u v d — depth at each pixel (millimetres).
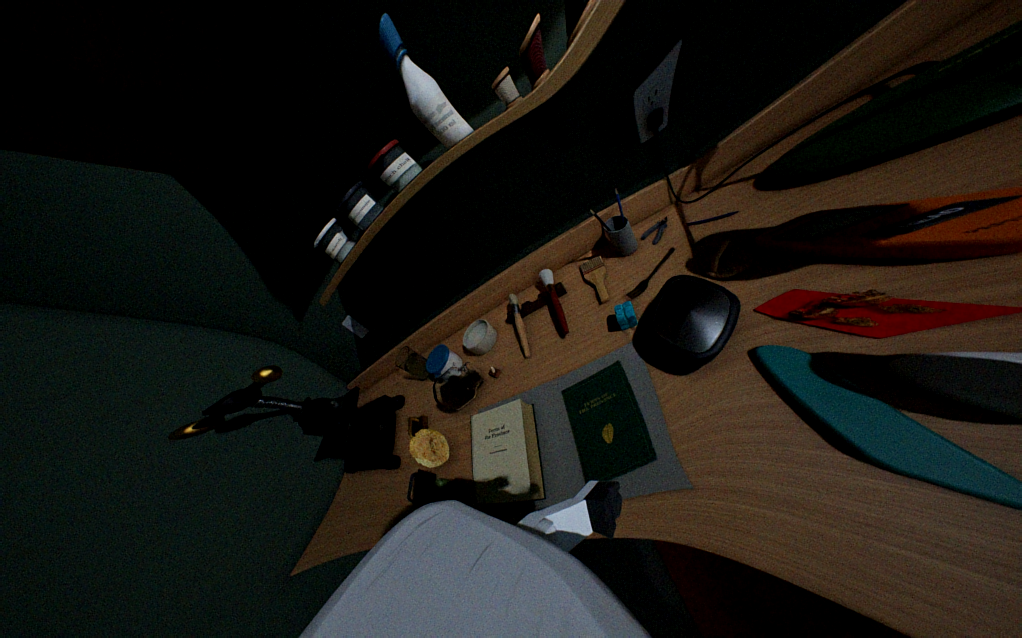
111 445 662
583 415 462
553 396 532
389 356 973
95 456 652
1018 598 220
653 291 514
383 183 533
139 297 699
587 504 79
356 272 715
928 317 282
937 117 377
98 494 641
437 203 607
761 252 384
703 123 484
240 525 698
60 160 498
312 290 726
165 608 645
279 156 456
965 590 223
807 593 669
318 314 810
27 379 667
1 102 339
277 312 772
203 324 787
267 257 612
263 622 700
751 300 350
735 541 250
